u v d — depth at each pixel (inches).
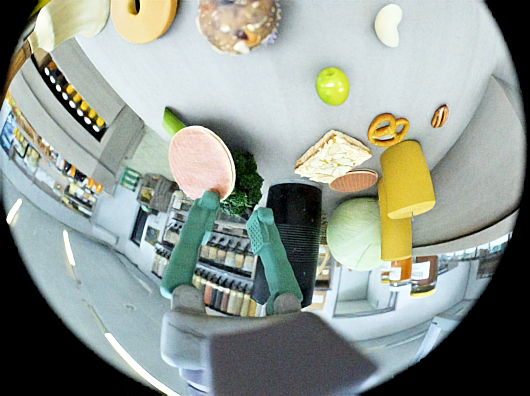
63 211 66.91
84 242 70.66
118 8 2.01
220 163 5.34
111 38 3.15
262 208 5.78
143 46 3.64
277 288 3.45
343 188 9.62
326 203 13.74
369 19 2.37
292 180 9.90
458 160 3.91
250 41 2.31
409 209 4.02
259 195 6.14
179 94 5.37
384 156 6.01
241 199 6.07
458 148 3.93
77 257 41.91
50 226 37.02
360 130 5.43
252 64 4.10
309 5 2.53
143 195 125.24
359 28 2.65
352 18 2.50
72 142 23.09
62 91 21.81
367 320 39.44
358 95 4.23
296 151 7.32
